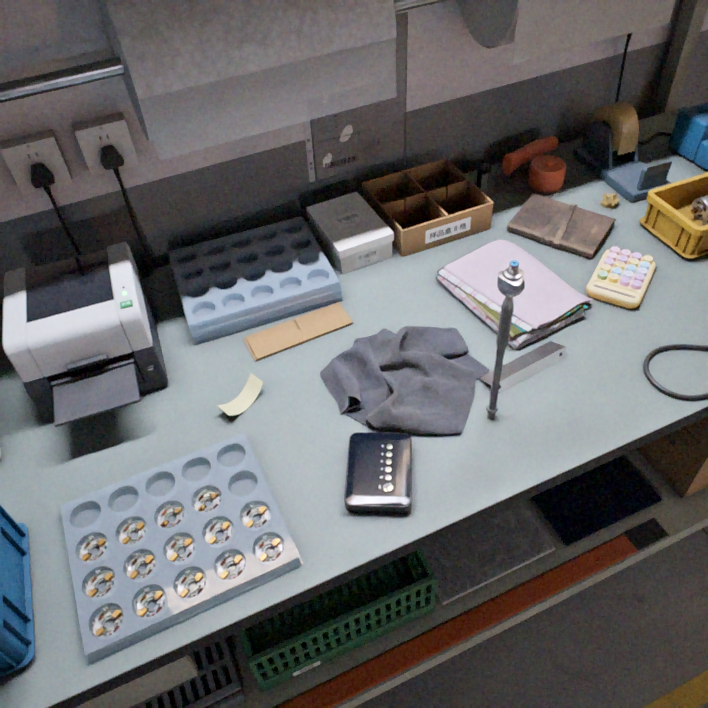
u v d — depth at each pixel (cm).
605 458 94.8
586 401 100.3
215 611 80.9
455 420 98.8
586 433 96.2
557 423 97.7
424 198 132.2
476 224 129.6
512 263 77.7
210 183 129.6
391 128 138.7
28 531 90.3
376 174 145.1
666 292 116.2
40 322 95.9
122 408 104.8
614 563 147.9
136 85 88.0
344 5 93.7
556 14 109.3
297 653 128.0
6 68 102.1
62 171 112.9
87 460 98.1
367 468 91.6
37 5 98.4
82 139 110.8
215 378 108.1
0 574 75.5
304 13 92.2
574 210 131.4
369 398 102.0
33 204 117.7
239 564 84.5
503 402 101.1
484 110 145.9
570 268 122.3
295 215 143.2
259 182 134.1
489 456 94.4
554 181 137.9
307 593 82.9
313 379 106.7
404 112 137.5
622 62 147.5
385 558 85.8
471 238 130.5
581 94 154.7
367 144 138.8
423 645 137.8
